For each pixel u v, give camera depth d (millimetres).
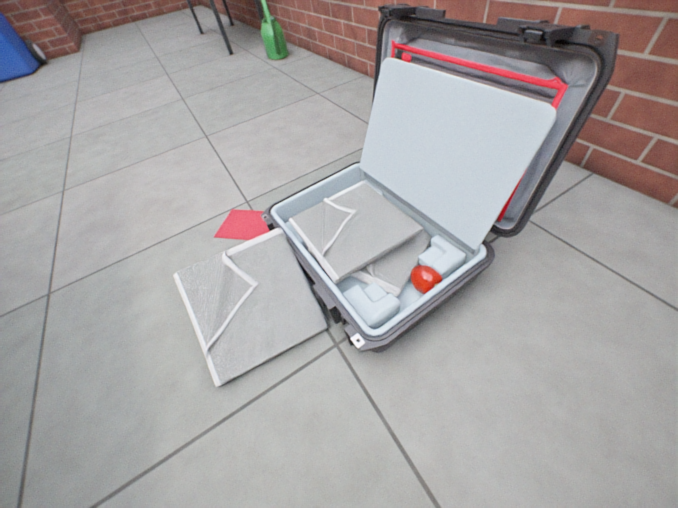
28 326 743
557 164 477
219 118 1443
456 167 601
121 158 1292
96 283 812
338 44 1648
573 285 630
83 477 510
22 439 565
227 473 488
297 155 1123
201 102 1615
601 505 409
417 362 566
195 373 608
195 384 592
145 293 766
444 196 640
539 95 470
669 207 736
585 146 836
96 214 1032
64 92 2078
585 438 459
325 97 1449
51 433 565
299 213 779
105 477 506
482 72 531
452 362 558
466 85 548
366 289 638
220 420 543
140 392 596
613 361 525
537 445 461
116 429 555
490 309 618
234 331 598
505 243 726
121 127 1525
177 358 635
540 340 564
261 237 658
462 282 568
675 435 448
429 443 480
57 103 1931
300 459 488
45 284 835
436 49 613
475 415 498
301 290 637
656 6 601
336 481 463
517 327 586
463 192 600
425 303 549
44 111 1856
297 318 618
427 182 669
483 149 548
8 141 1595
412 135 674
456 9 965
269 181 1032
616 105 732
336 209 760
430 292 556
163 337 673
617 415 473
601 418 473
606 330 561
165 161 1223
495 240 736
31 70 2532
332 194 875
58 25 2784
